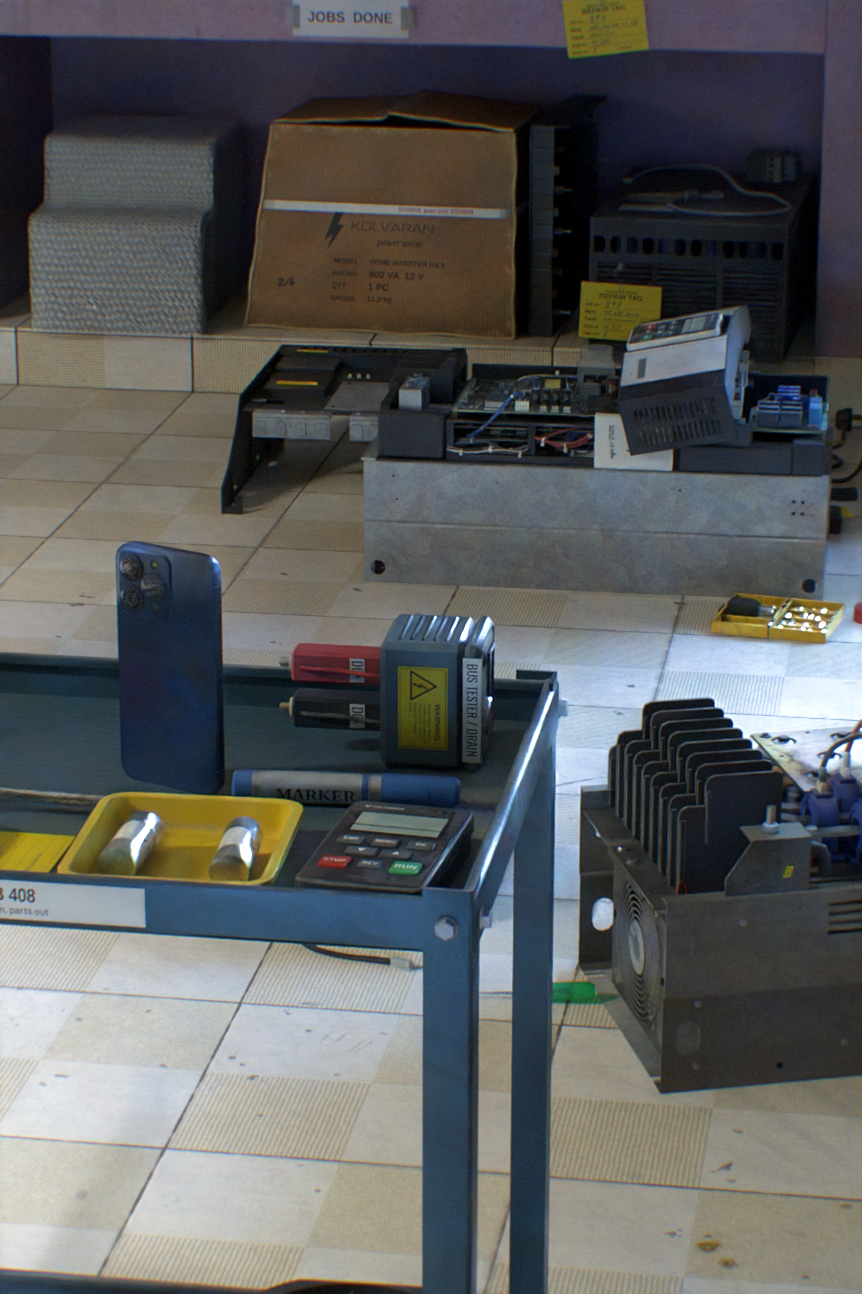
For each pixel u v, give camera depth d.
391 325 5.370
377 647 1.953
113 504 4.717
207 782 1.888
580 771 3.632
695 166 5.461
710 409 4.234
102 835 1.795
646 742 2.979
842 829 2.848
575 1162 2.712
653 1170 2.699
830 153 5.123
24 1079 2.862
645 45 5.112
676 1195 2.656
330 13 5.177
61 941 3.161
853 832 2.846
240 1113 2.799
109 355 5.403
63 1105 2.813
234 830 1.768
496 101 5.464
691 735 2.922
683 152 5.659
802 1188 2.669
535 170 5.275
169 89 5.767
